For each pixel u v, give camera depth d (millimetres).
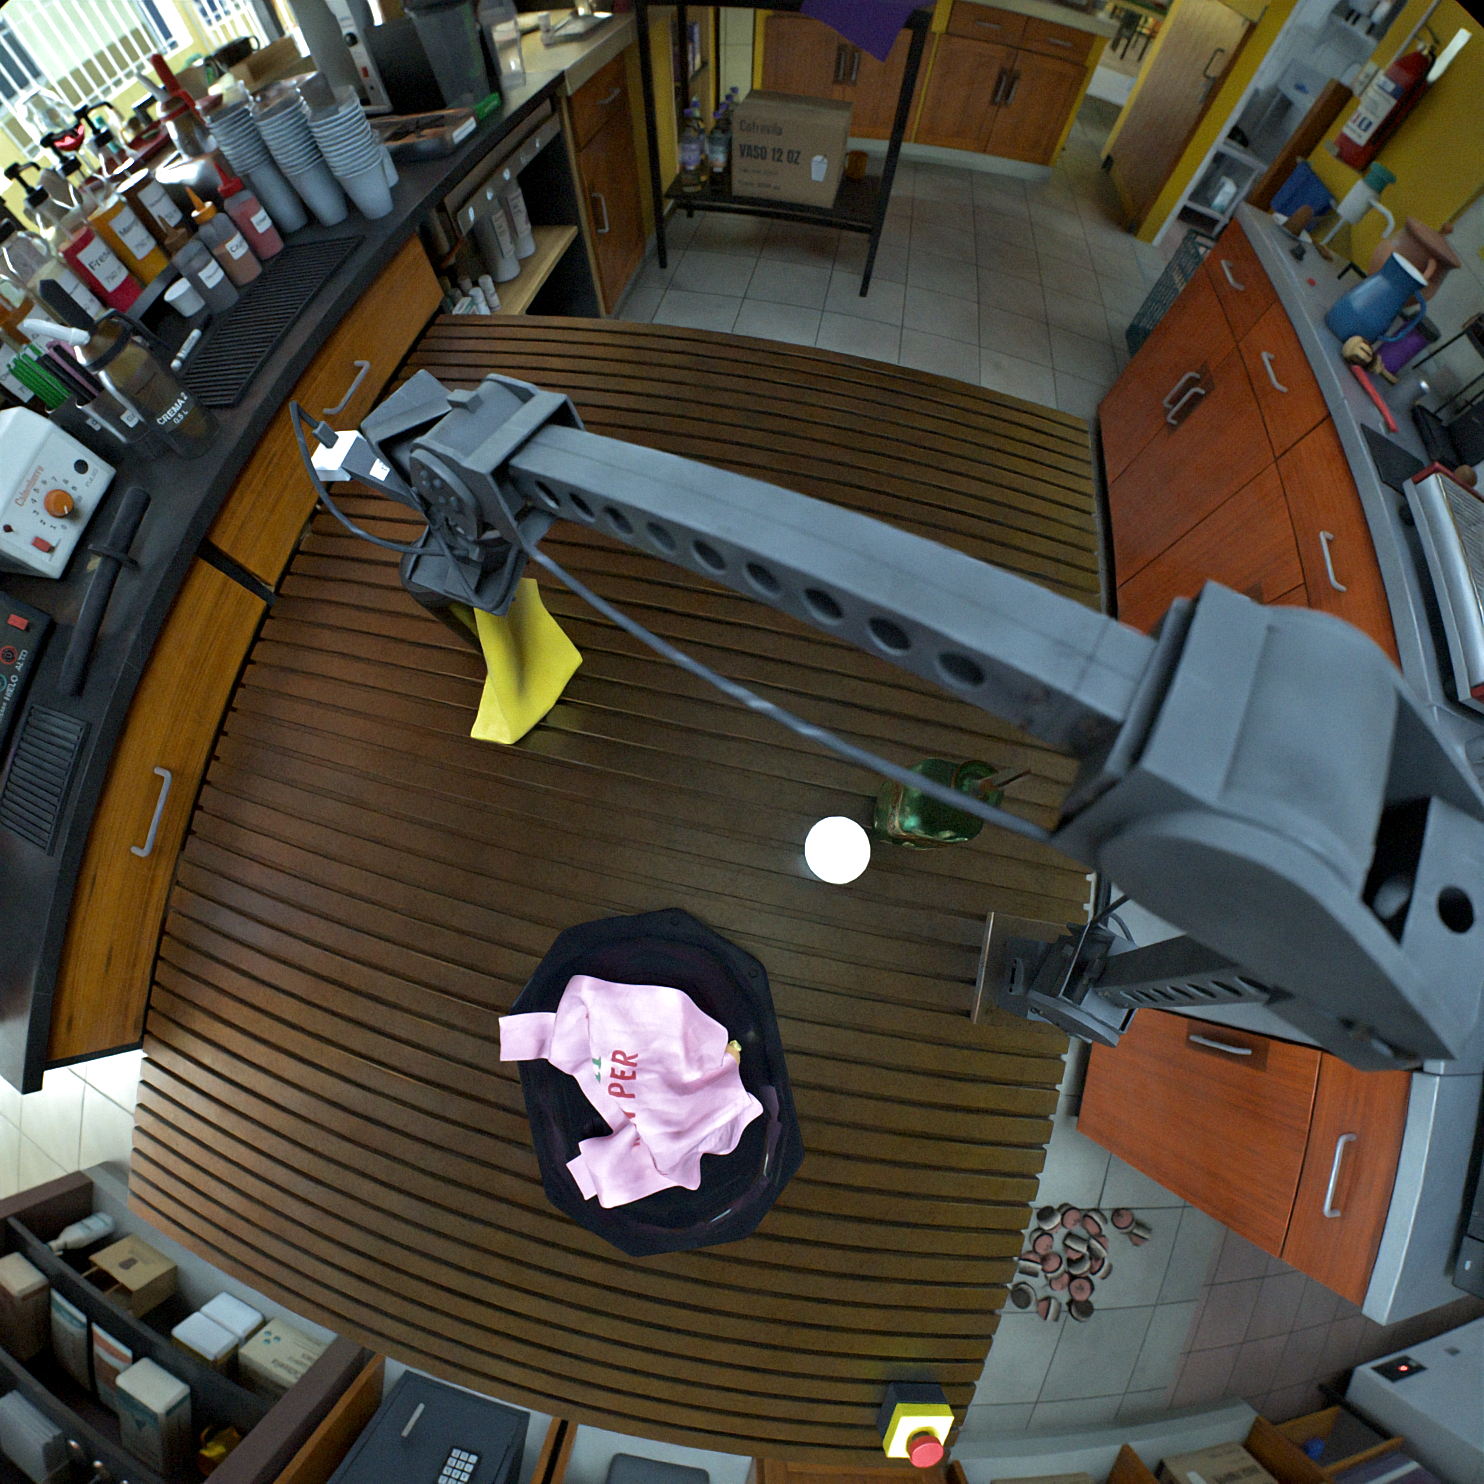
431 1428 793
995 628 150
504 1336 473
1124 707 132
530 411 243
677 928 558
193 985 553
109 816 522
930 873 613
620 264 1615
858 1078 551
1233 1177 662
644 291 1838
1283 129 1591
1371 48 1031
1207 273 1017
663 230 1714
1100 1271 1047
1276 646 115
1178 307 1151
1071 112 1791
